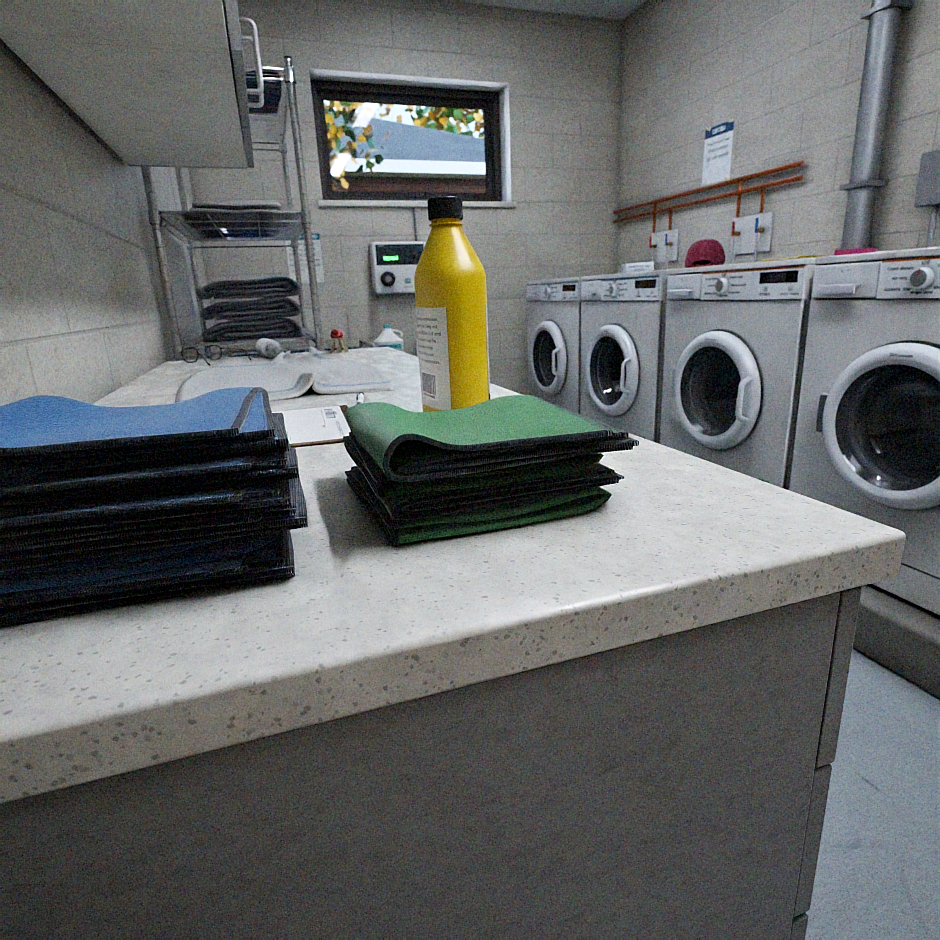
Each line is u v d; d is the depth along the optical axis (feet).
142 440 0.960
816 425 5.978
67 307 3.212
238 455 1.044
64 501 0.966
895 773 4.246
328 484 1.658
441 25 11.260
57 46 2.777
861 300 5.459
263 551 1.129
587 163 12.863
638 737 1.105
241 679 0.815
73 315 3.293
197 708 0.797
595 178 13.007
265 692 0.824
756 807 1.277
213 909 0.899
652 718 1.104
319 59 10.751
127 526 0.977
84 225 3.733
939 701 4.945
